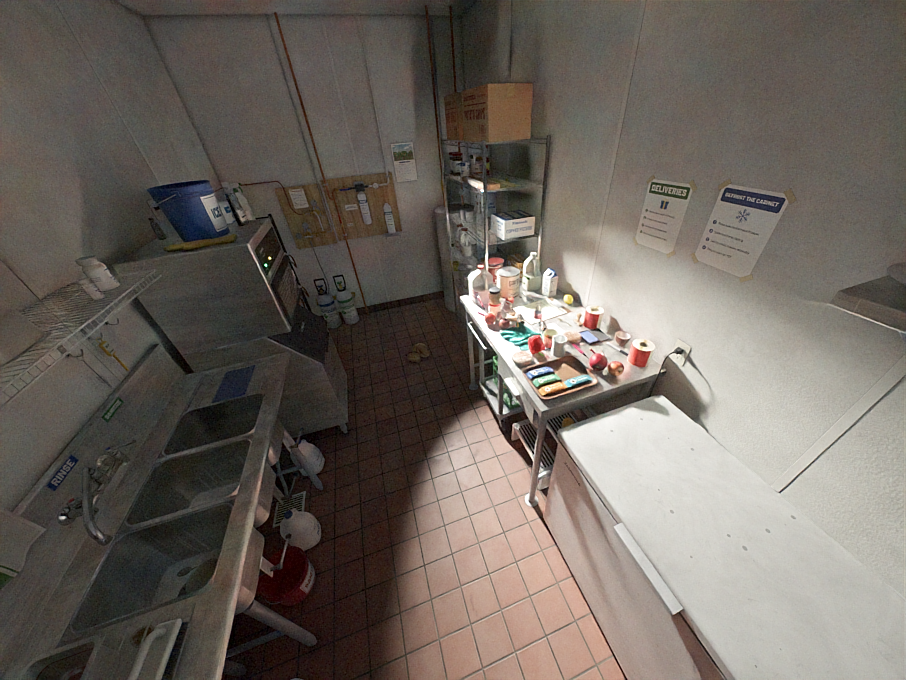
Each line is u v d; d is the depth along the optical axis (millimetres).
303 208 3025
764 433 1123
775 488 1127
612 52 1339
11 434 879
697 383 1340
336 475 2092
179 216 1426
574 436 1256
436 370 2924
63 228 1188
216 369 1670
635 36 1220
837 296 643
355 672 1318
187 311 1514
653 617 959
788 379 1012
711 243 1144
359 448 2260
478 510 1854
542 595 1503
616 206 1534
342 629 1438
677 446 1191
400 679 1294
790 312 964
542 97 1871
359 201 3091
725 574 853
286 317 1725
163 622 807
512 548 1678
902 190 700
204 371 1661
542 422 1406
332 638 1413
